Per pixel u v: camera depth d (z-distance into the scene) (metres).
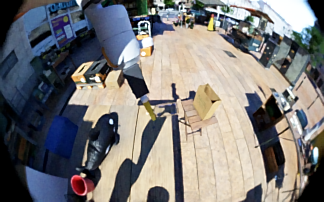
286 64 2.203
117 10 0.117
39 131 0.963
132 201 0.280
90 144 0.394
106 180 0.336
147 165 0.417
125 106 0.660
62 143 0.821
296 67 1.616
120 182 0.343
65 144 0.873
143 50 2.621
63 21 2.986
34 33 1.978
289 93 0.769
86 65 1.907
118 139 0.503
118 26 0.131
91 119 0.576
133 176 0.373
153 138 0.518
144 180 0.364
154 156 0.451
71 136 1.039
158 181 0.363
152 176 0.380
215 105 0.764
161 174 0.388
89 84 1.756
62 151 0.774
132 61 0.177
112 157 0.429
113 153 0.445
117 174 0.370
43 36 3.067
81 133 0.497
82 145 0.444
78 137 0.474
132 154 0.455
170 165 0.419
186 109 1.002
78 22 4.355
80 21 4.516
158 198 0.302
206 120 0.910
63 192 0.379
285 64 2.266
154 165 0.419
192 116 0.949
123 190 0.315
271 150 0.779
